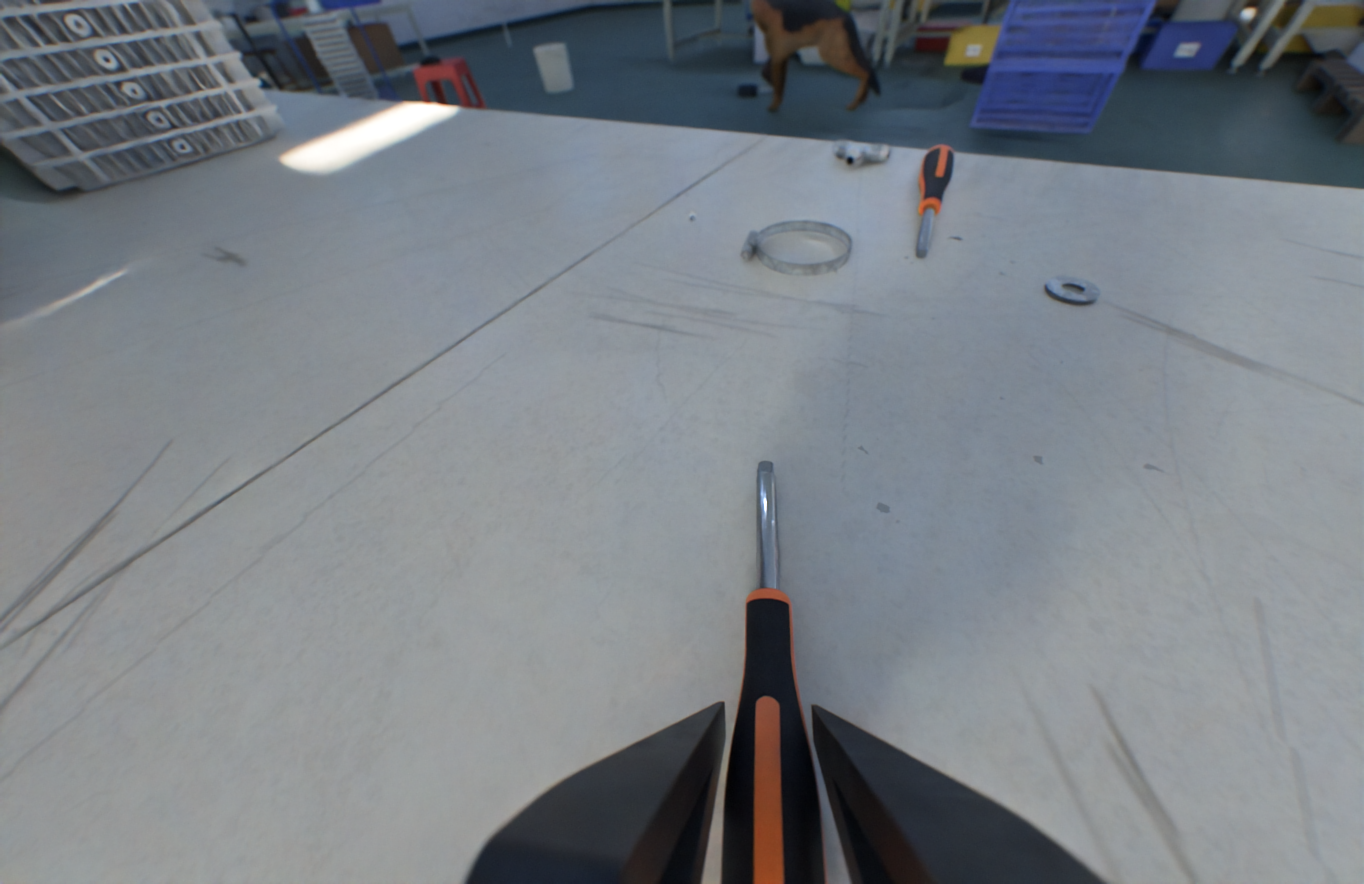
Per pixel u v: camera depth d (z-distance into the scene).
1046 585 0.141
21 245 0.445
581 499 0.179
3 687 0.147
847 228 0.320
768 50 2.978
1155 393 0.191
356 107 0.805
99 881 0.112
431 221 0.397
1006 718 0.119
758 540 0.151
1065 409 0.189
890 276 0.272
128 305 0.333
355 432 0.217
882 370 0.215
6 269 0.404
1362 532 0.144
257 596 0.162
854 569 0.150
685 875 0.082
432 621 0.150
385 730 0.129
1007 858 0.053
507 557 0.164
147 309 0.326
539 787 0.117
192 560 0.175
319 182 0.507
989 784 0.110
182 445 0.221
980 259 0.277
